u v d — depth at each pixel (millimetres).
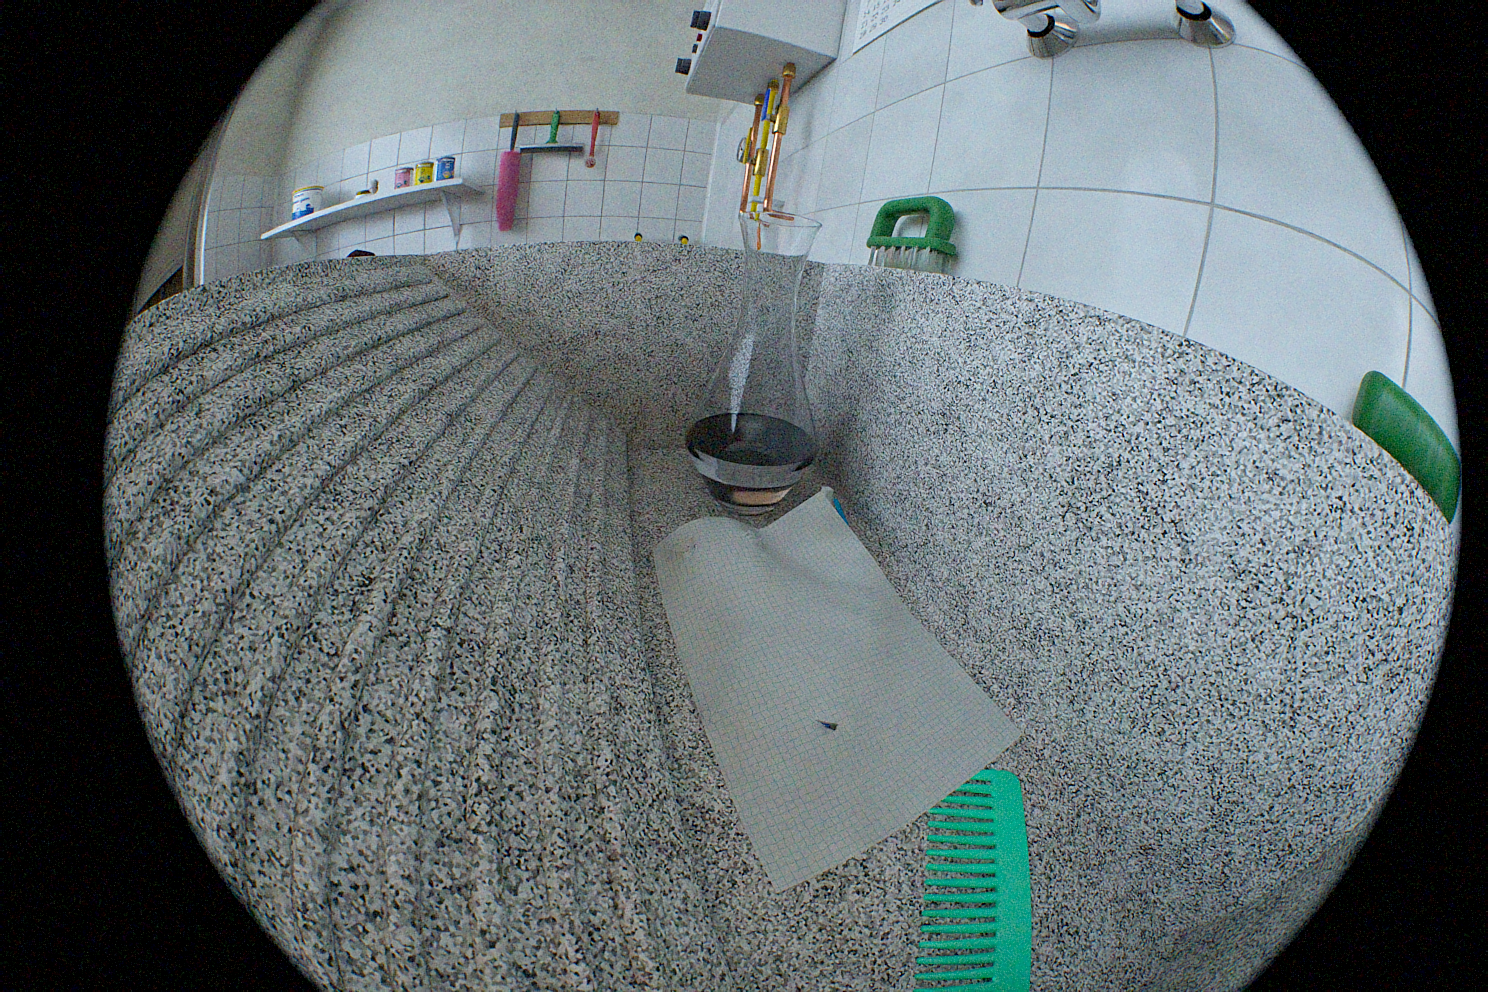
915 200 316
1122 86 120
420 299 249
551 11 622
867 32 335
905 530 386
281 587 67
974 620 302
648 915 91
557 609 190
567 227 1212
